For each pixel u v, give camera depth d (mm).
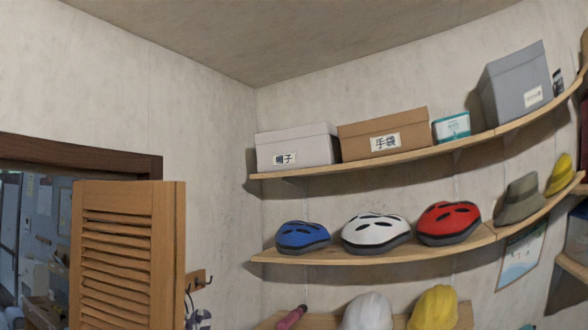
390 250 708
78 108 803
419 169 840
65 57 816
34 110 715
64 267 2270
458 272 559
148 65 1031
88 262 718
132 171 851
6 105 669
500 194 522
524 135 479
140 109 955
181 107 1092
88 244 732
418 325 491
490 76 528
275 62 1210
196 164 1069
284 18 895
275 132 1092
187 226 959
